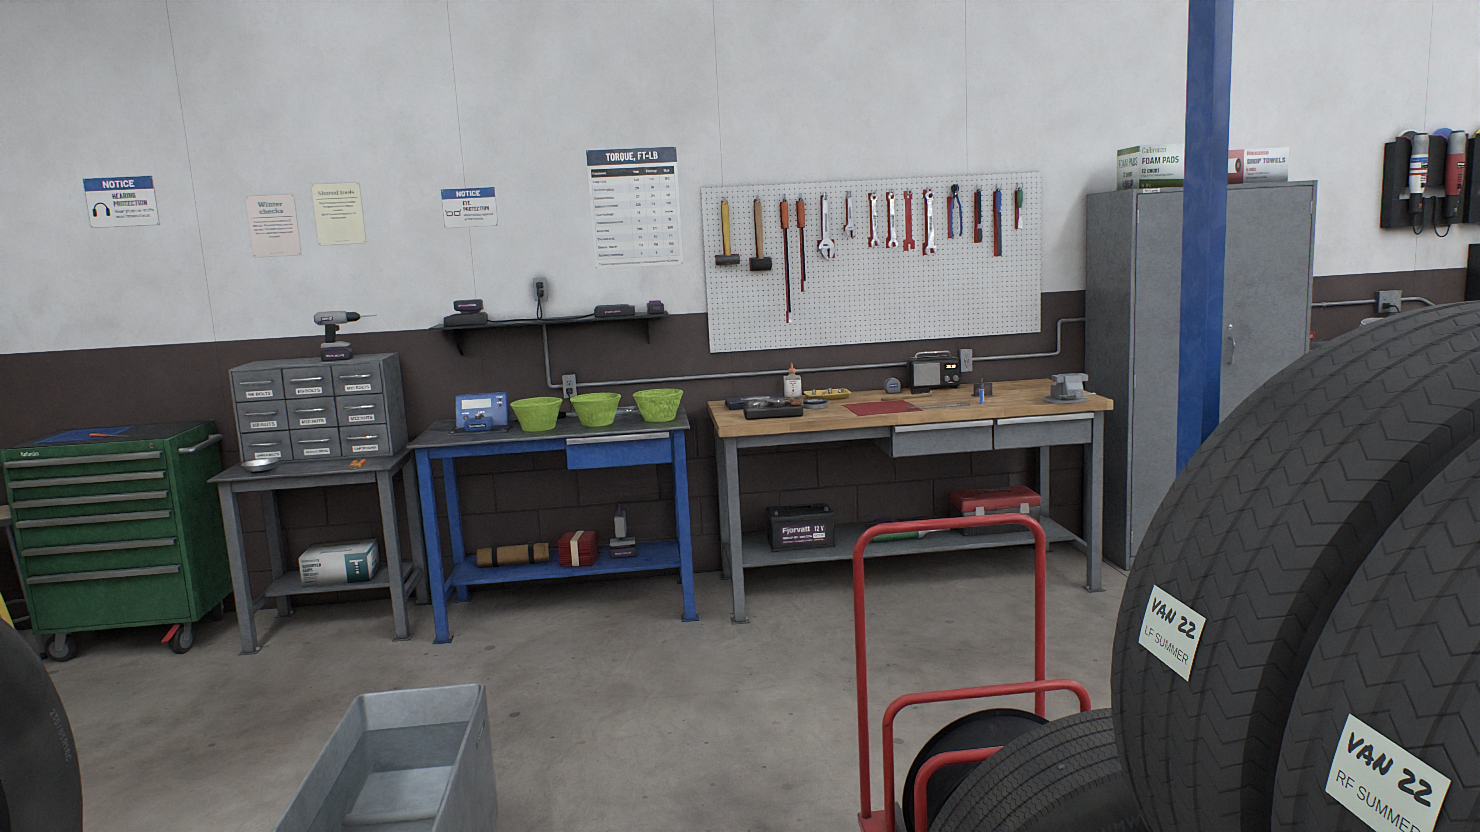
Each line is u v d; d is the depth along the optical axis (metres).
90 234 4.424
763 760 3.174
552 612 4.558
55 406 4.533
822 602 4.508
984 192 4.802
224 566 4.554
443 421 4.634
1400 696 0.599
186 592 4.228
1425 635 0.602
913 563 4.969
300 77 4.405
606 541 4.917
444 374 4.694
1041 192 4.849
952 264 4.846
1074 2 4.710
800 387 4.743
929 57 4.682
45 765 1.344
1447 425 0.712
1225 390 4.602
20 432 4.536
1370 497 0.715
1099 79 4.785
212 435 4.489
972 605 4.379
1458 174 4.900
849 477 4.991
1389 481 0.714
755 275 4.753
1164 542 0.876
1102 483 4.390
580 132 4.572
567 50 4.505
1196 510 0.852
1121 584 4.537
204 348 4.558
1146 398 4.567
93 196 4.396
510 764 3.231
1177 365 4.555
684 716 3.495
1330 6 4.844
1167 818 0.859
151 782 3.235
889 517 5.050
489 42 4.464
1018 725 2.199
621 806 2.956
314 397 4.580
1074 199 4.873
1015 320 4.929
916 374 4.764
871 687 3.643
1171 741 0.825
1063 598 4.405
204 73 4.361
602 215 4.645
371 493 4.750
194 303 4.520
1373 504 0.715
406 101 4.469
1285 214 4.486
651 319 4.753
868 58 4.653
